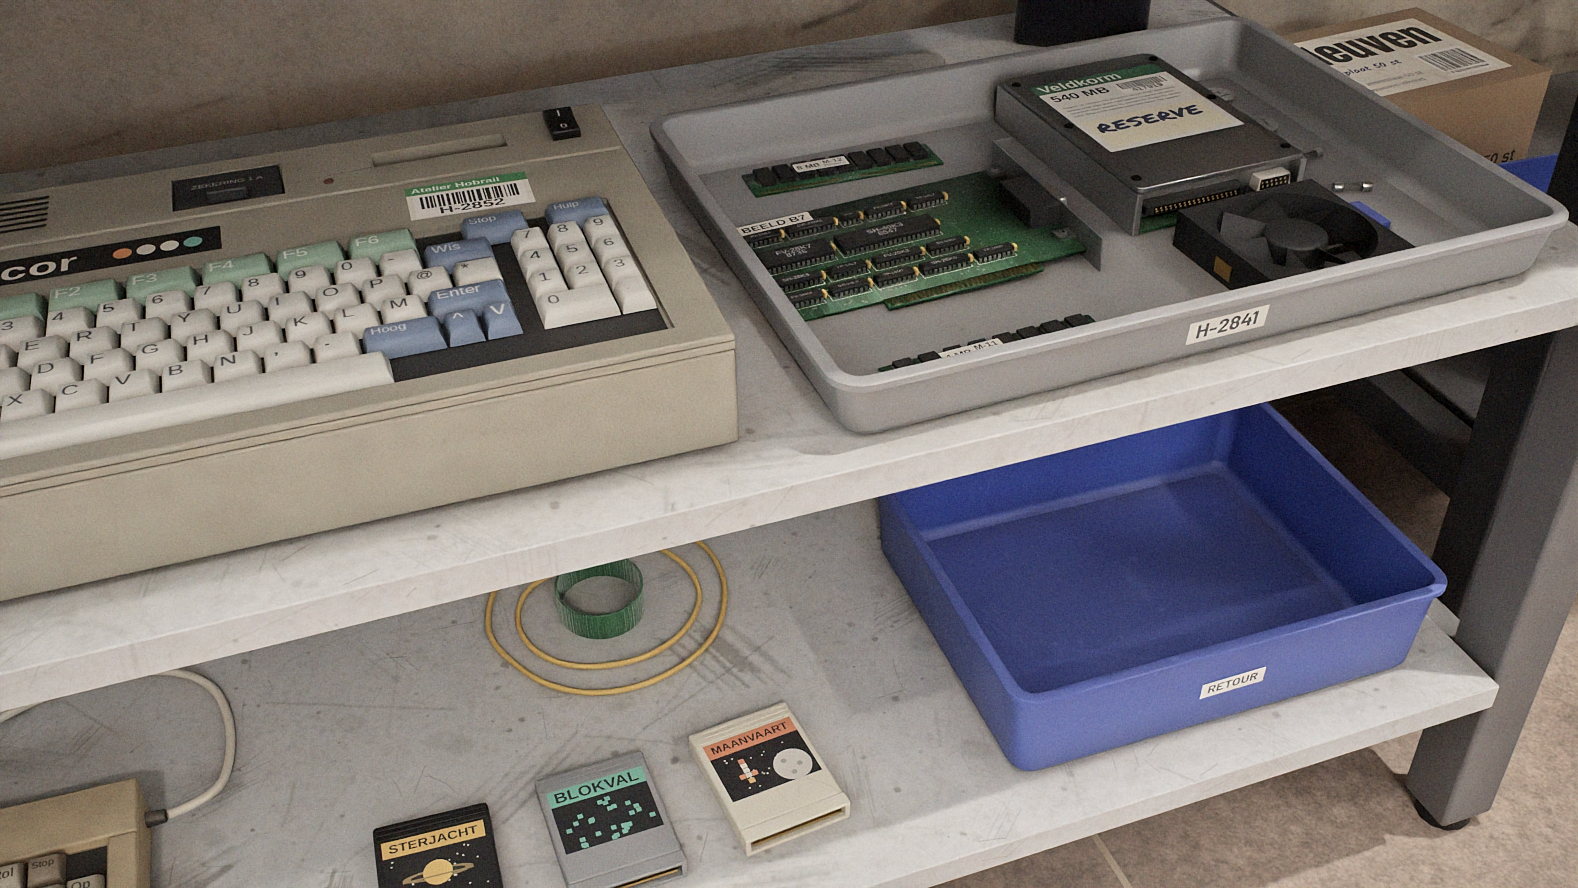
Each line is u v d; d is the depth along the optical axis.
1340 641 0.872
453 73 1.200
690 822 0.833
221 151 0.872
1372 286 0.695
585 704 0.904
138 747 0.884
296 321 0.606
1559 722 1.078
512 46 1.204
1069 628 0.943
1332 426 1.363
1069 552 1.000
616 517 0.603
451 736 0.886
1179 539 1.008
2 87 1.092
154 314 0.616
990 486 1.012
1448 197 0.779
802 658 0.932
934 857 0.811
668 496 0.613
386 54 1.174
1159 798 0.845
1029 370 0.648
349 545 0.592
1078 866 0.987
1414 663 0.919
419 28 1.171
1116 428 0.665
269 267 0.646
